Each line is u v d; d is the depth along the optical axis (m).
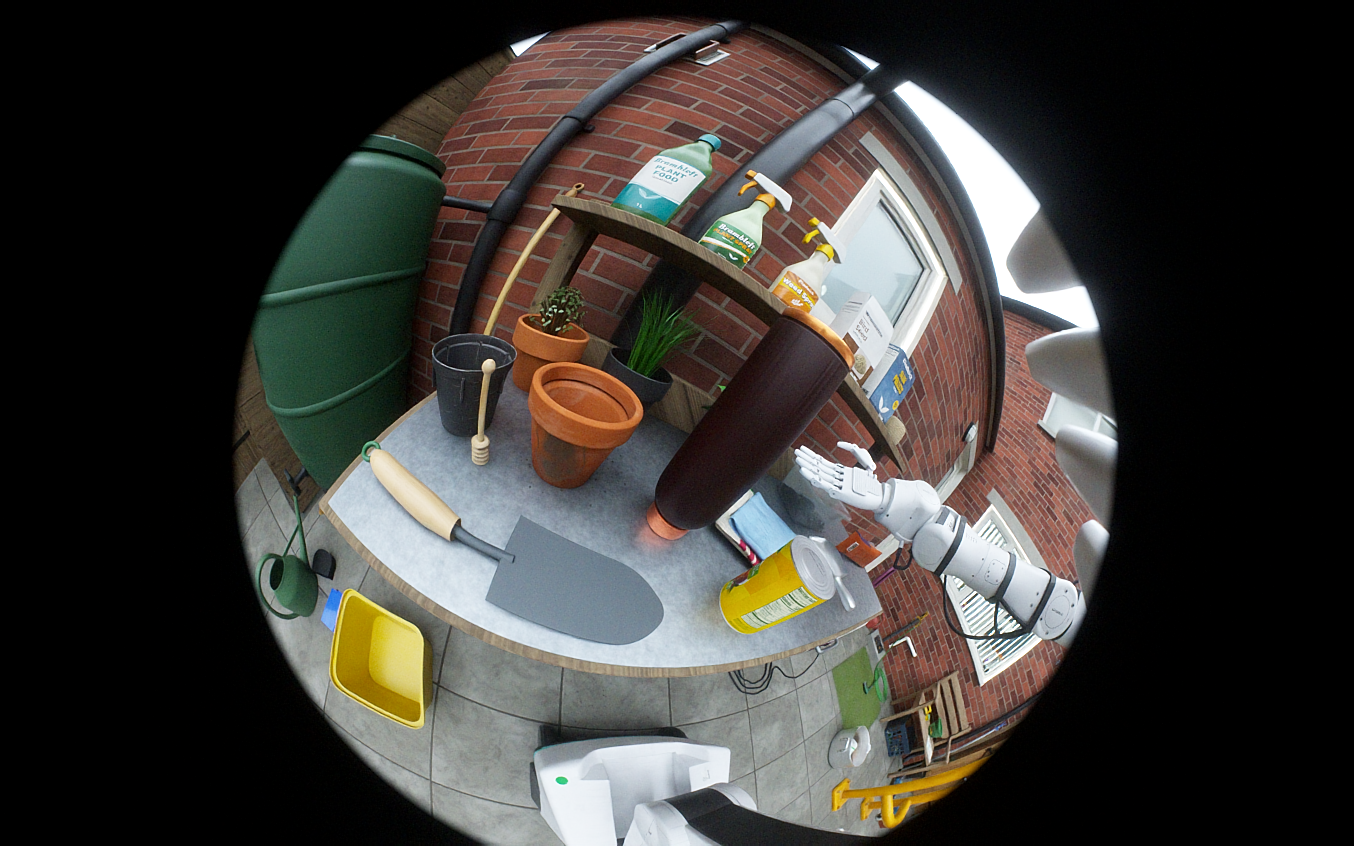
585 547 0.183
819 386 0.144
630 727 0.417
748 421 0.168
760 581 0.189
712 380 0.642
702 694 0.657
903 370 0.351
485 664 0.366
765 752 0.355
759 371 0.160
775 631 0.212
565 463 0.197
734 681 0.753
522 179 0.179
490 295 0.424
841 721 0.494
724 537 0.309
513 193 0.200
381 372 0.220
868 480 0.306
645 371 0.342
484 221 0.261
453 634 0.367
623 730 0.395
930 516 0.204
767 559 0.206
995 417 0.588
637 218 0.191
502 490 0.182
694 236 0.324
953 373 0.555
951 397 0.640
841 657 1.075
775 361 0.150
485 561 0.127
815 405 0.154
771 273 0.458
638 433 0.392
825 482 0.324
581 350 0.307
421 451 0.138
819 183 0.237
